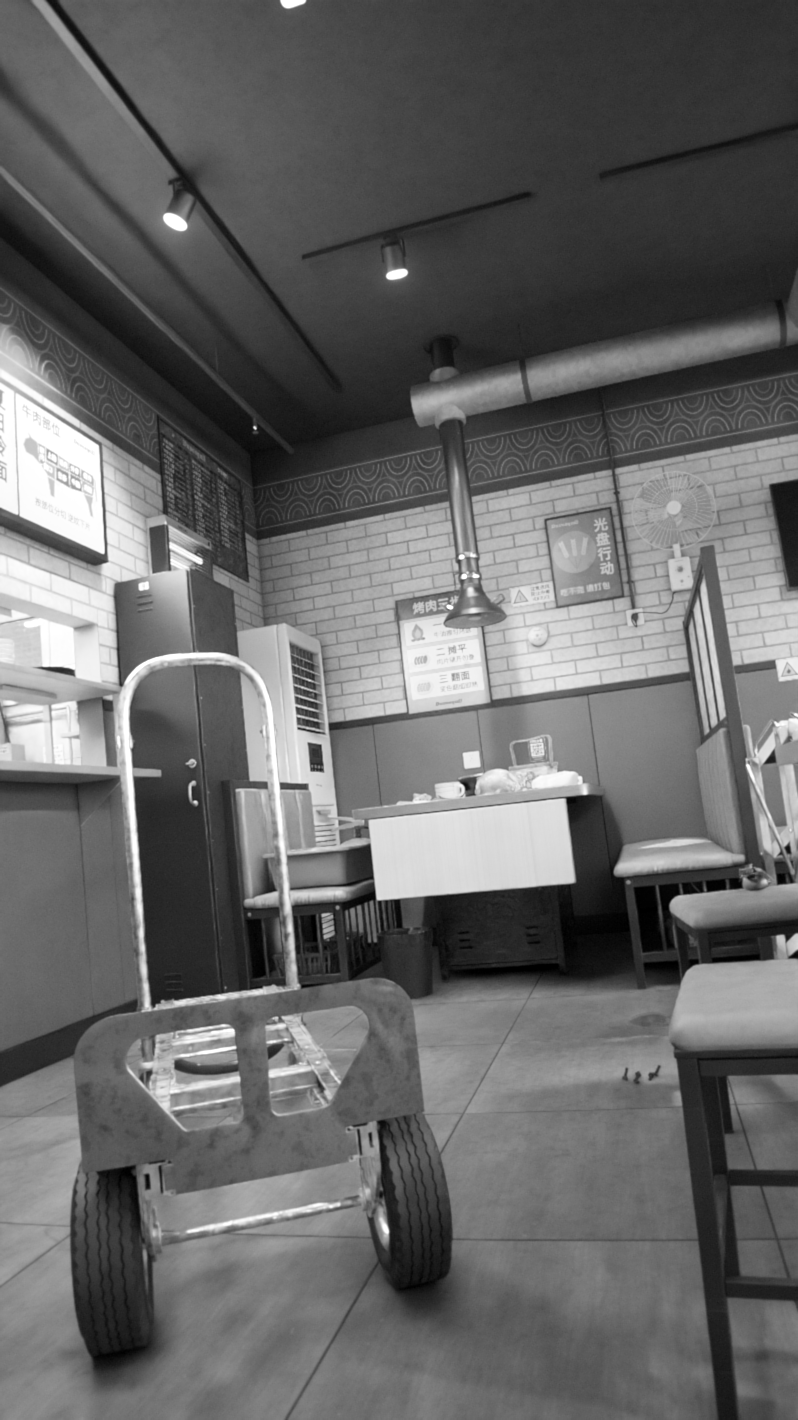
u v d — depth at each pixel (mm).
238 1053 1138
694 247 3675
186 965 3365
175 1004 2252
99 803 3172
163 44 2439
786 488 4364
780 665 4362
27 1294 1311
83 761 3441
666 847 3610
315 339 4106
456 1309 1165
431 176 3109
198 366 4225
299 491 5166
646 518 4613
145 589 3560
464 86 2715
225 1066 2178
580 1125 1814
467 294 3872
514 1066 2302
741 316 3762
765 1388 923
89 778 3055
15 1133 2138
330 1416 963
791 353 4480
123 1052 1103
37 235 3172
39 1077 2688
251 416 4381
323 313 3901
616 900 4481
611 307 4087
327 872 3489
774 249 3733
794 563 4324
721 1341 875
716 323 3789
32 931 2859
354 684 4967
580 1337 1066
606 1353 1027
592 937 4394
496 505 4836
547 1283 1206
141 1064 2155
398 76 2650
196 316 3813
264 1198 1609
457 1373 1021
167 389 4328
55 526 3167
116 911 3334
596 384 4012
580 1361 1017
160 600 3537
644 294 4002
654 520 4598
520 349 4393
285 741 4475
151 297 3637
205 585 3654
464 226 3406
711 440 4553
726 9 2497
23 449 3037
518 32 2528
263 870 3635
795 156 3158
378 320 4005
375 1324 1148
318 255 3456
